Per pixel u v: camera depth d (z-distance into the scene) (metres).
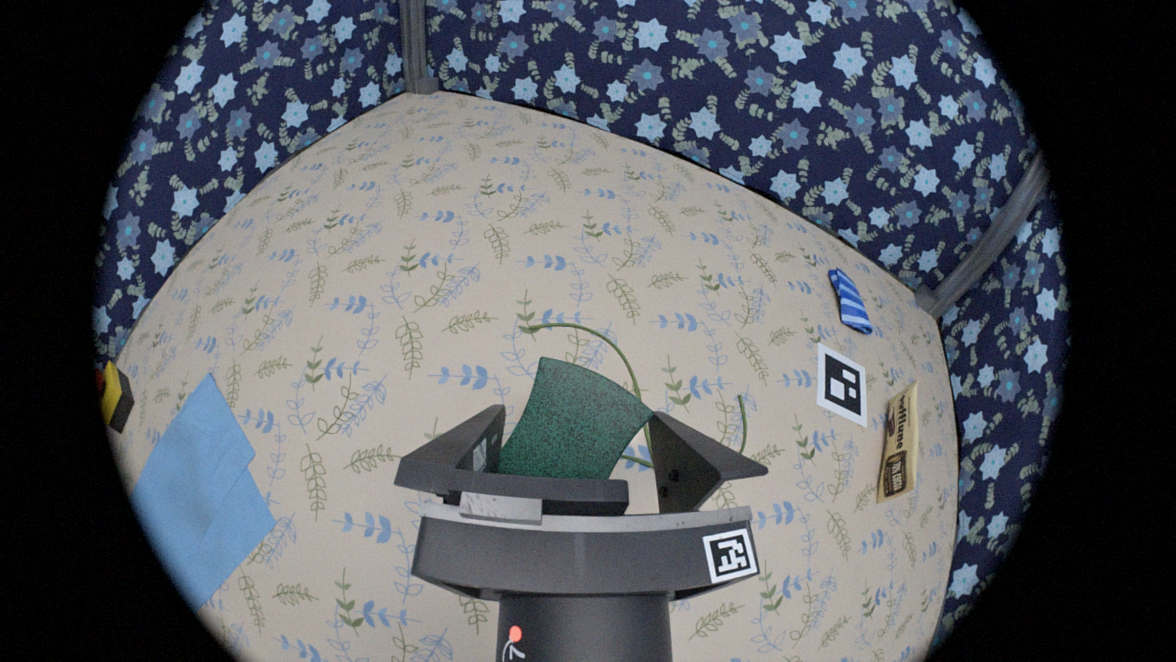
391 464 0.248
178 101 0.176
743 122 0.502
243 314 0.291
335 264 0.354
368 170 0.465
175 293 0.276
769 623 0.198
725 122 0.520
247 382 0.251
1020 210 0.223
